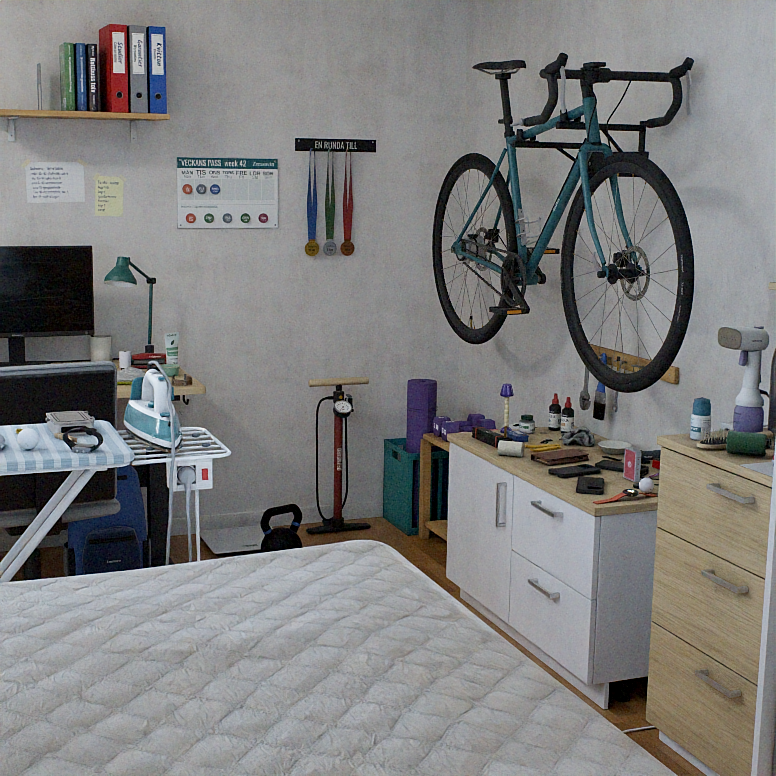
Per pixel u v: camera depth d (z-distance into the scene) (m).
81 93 4.408
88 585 1.407
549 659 3.743
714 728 2.974
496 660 1.199
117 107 4.411
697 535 2.999
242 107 4.816
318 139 4.941
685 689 3.079
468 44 5.087
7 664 1.154
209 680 1.125
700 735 3.029
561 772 0.971
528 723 1.062
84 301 4.527
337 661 1.160
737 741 2.892
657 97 3.849
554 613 3.581
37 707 1.067
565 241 3.882
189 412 4.948
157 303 4.828
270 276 4.972
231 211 4.862
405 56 5.016
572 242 3.857
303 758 0.988
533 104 4.596
